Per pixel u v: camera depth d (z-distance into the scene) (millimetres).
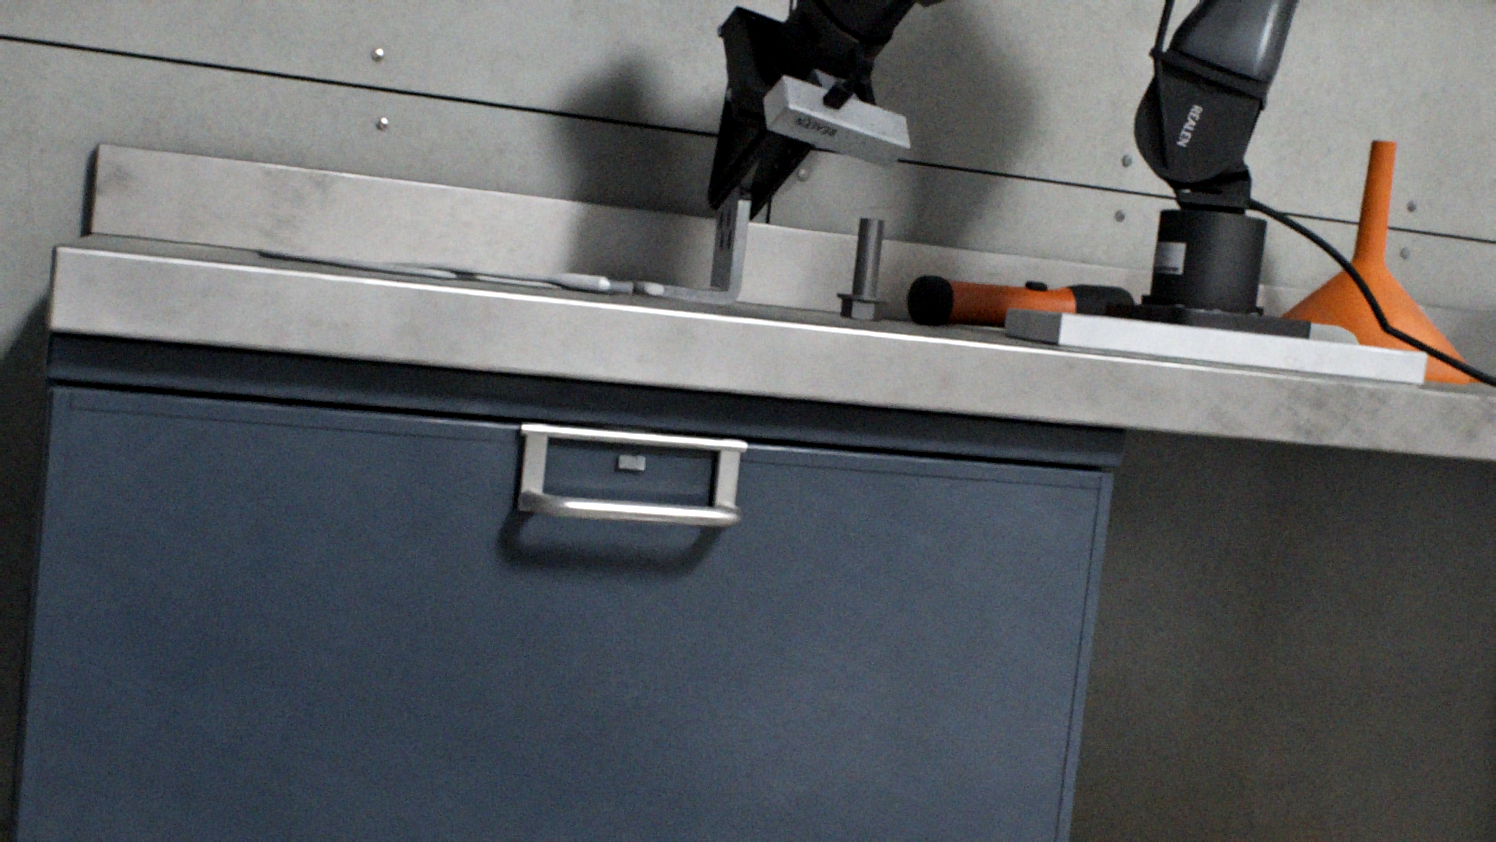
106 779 801
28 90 1239
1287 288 1538
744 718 890
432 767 845
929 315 1312
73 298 755
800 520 888
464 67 1327
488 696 850
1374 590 1617
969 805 933
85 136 1253
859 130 1115
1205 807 1586
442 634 840
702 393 865
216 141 1280
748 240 1387
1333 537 1598
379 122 1310
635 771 876
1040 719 940
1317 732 1614
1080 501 935
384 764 838
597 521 857
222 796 817
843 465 892
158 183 1253
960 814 932
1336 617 1608
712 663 882
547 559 852
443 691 843
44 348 1259
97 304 758
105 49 1252
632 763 875
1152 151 1056
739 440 869
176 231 1260
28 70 1238
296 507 814
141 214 1252
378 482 824
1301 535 1588
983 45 1450
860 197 1431
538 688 857
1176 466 1542
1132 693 1552
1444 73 1585
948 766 927
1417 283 1598
